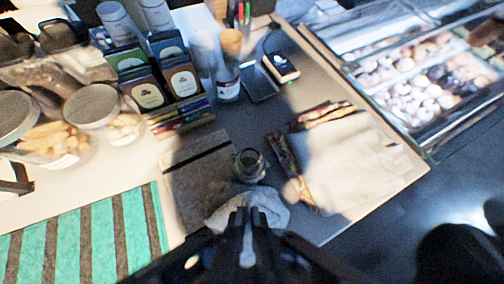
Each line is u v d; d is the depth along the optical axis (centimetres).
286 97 57.3
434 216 125.9
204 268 10.4
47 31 37.0
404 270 110.6
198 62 59.5
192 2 176.9
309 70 63.4
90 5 163.7
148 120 43.2
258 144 49.4
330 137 48.5
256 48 67.4
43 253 35.8
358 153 46.3
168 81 38.6
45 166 38.6
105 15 38.3
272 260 8.0
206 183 43.5
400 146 47.7
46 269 34.7
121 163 45.2
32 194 41.1
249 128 51.5
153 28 45.1
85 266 35.2
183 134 49.7
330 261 8.6
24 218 38.8
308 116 52.1
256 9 72.2
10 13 35.7
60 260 35.4
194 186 43.1
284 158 45.9
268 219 18.8
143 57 36.0
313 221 41.1
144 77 35.1
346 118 49.8
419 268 111.4
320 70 63.6
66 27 37.8
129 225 38.7
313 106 56.2
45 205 40.1
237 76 46.4
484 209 129.7
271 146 49.3
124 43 43.9
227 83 46.0
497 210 129.8
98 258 35.9
